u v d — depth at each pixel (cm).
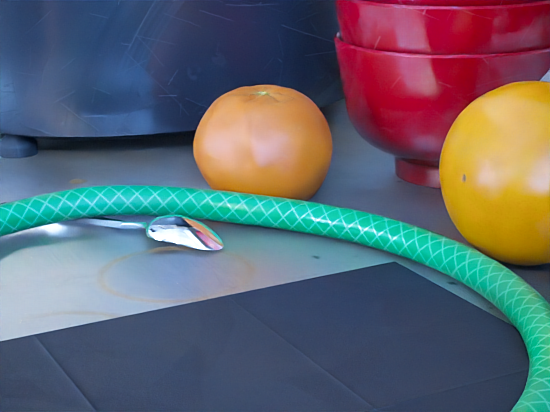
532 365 36.2
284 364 39.3
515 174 43.4
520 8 51.9
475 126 45.1
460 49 52.5
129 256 49.7
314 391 37.3
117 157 64.8
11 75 63.0
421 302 44.0
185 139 68.1
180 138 68.4
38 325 43.1
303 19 65.3
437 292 44.8
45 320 43.5
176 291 45.9
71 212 52.6
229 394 37.3
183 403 36.8
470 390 37.1
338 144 66.1
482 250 46.5
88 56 61.8
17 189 59.6
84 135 63.5
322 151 53.6
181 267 48.4
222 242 50.6
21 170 62.9
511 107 44.5
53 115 63.1
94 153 65.8
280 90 55.1
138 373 38.9
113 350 40.7
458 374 38.2
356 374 38.4
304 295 44.9
